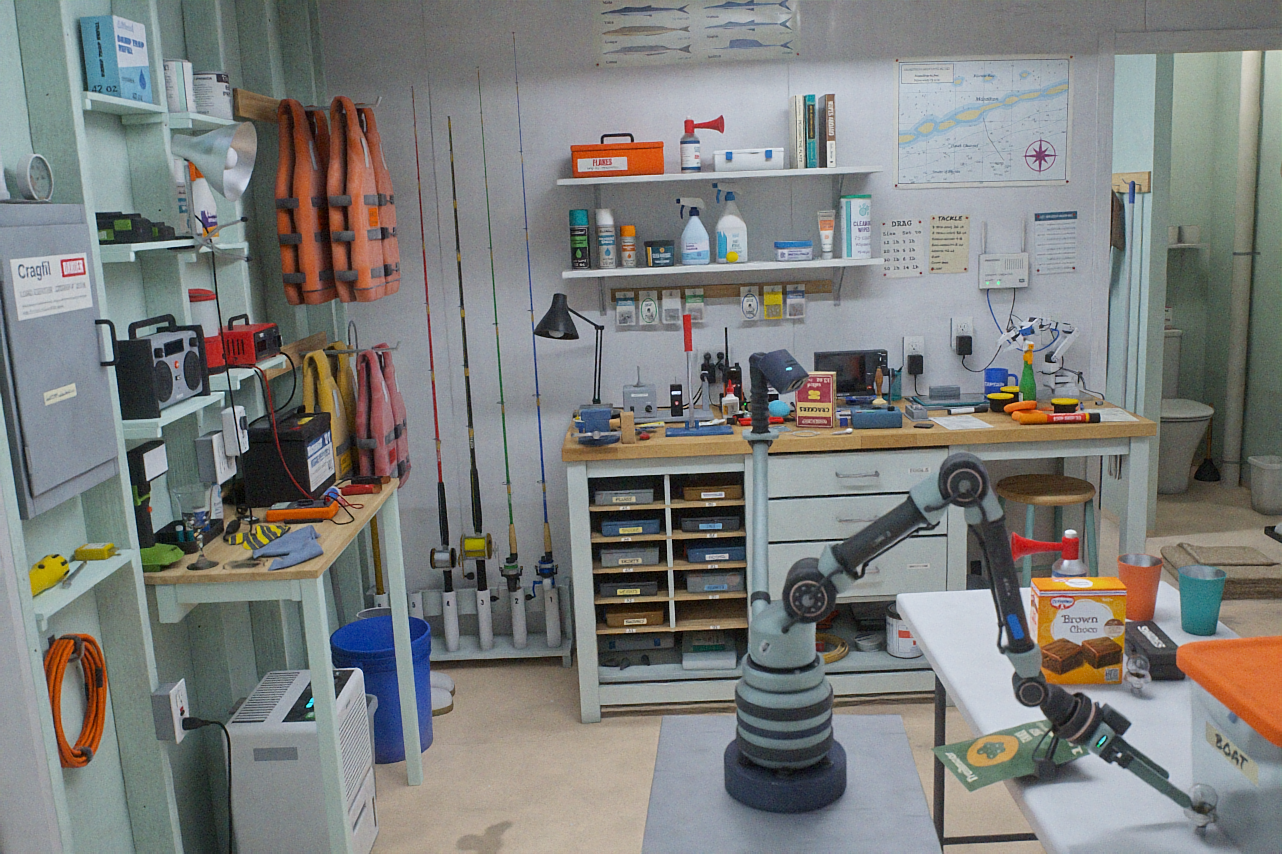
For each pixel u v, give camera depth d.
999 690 1.992
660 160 3.671
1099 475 4.077
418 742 3.228
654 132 3.847
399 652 3.157
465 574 4.154
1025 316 3.976
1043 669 2.000
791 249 3.743
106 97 2.189
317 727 2.407
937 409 3.735
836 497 3.456
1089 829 1.543
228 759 2.362
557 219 3.902
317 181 3.146
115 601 2.267
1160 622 2.263
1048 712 1.507
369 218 3.112
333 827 2.453
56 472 1.942
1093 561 3.660
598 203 3.888
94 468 2.096
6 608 1.808
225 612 2.724
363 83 3.810
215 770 2.780
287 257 3.084
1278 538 5.040
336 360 3.472
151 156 2.492
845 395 3.793
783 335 3.984
